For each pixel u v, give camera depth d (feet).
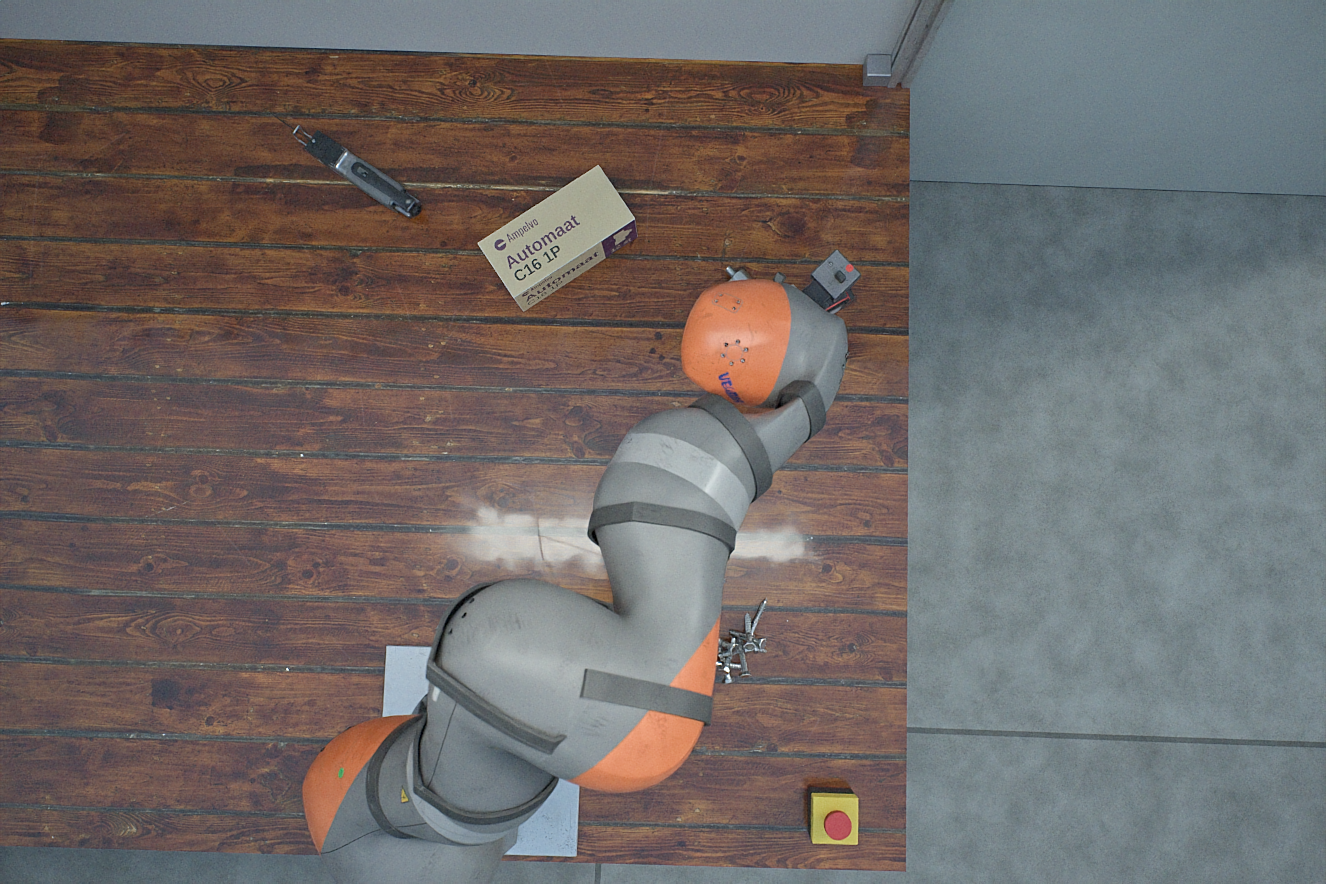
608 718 2.169
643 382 4.628
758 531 4.557
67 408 4.603
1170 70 5.415
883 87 4.786
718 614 2.465
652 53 4.747
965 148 6.582
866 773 4.444
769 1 4.258
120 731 4.449
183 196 4.713
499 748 2.295
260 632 4.498
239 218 4.703
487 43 4.697
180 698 4.466
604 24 4.490
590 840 4.408
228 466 4.578
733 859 4.401
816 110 4.772
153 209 4.706
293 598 4.515
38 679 4.472
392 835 2.843
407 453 4.588
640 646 2.286
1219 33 5.013
